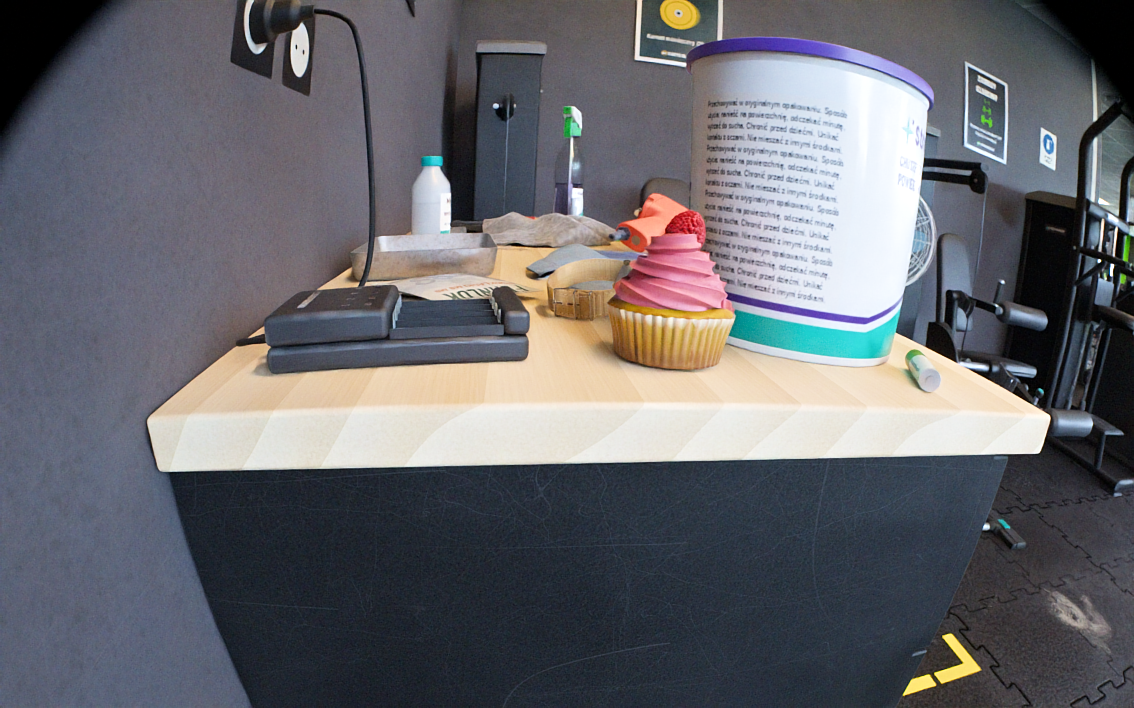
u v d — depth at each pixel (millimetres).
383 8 594
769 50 245
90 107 129
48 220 125
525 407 235
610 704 338
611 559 287
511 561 279
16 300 116
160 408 219
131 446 201
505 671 313
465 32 2158
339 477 247
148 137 178
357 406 226
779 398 259
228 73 238
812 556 308
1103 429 2066
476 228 993
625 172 2590
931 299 3096
